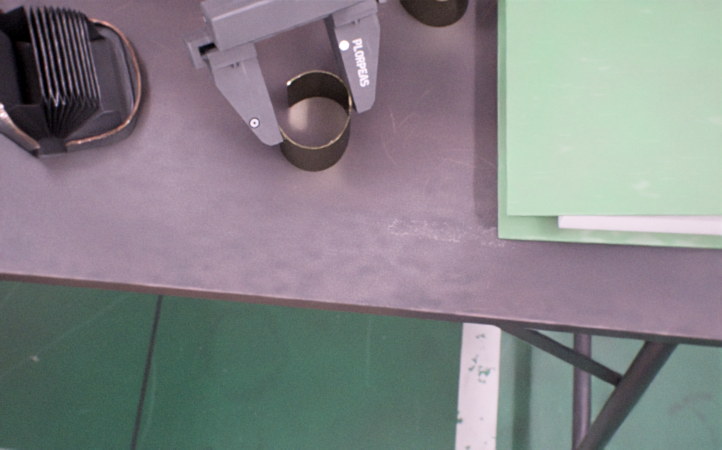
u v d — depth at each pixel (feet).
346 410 5.536
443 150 3.257
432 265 3.120
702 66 3.151
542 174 3.063
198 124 3.275
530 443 5.490
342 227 3.159
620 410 4.178
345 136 3.181
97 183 3.198
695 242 3.150
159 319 5.698
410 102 3.315
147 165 3.222
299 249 3.132
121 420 5.500
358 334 5.685
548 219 3.169
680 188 3.016
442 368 5.625
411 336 5.685
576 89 3.155
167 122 3.276
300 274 3.103
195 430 5.487
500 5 3.437
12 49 3.294
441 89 3.333
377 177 3.220
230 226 3.155
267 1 2.813
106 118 3.226
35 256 3.111
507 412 5.546
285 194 3.195
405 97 3.321
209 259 3.116
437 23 3.397
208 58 3.005
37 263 3.103
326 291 3.086
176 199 3.183
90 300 5.731
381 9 3.436
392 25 3.415
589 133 3.100
